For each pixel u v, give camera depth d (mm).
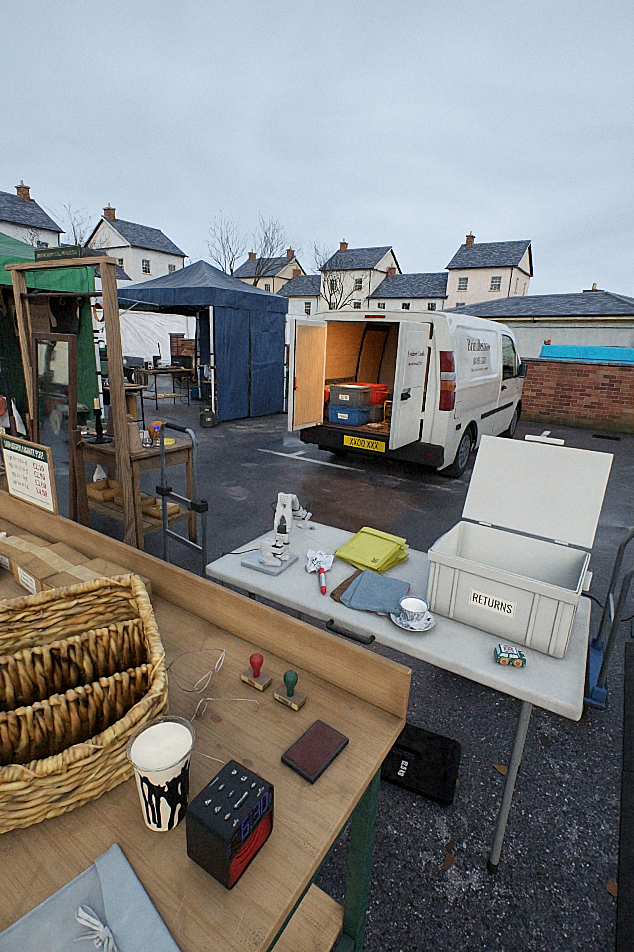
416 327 4266
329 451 6050
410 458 4945
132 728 747
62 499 2507
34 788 668
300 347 4829
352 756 832
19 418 5344
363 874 1000
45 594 824
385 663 911
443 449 4763
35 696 793
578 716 1103
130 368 13369
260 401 8935
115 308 2673
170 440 3337
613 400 8951
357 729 890
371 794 936
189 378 15316
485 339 5547
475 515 1635
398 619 1405
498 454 1629
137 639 860
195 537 3580
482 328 5430
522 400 9848
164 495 2565
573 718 1109
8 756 710
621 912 1331
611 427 9064
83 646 814
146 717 764
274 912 603
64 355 2342
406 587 1547
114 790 753
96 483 3794
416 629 1360
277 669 1040
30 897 608
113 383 2766
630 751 1858
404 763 1755
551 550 1499
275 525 1704
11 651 820
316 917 1082
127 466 2939
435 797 1632
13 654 819
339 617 1421
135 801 737
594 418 9190
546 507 1524
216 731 872
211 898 615
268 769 800
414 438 4758
